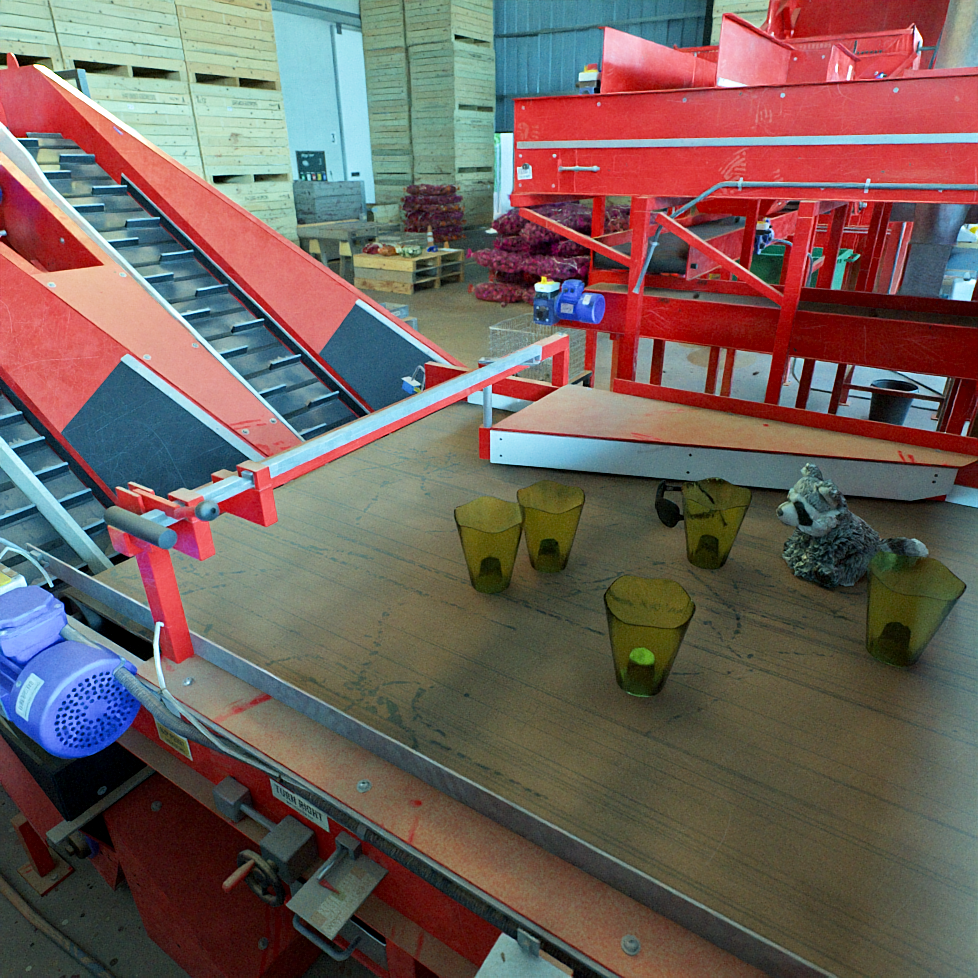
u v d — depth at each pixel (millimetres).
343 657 1099
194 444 2119
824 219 7212
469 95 14851
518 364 1639
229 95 9535
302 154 14656
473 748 928
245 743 936
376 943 963
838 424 1666
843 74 4827
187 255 2994
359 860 908
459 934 856
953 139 2585
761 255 6128
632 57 3910
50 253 2705
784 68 4405
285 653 1109
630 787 870
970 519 1500
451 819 822
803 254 2901
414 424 2056
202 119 9288
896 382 4475
